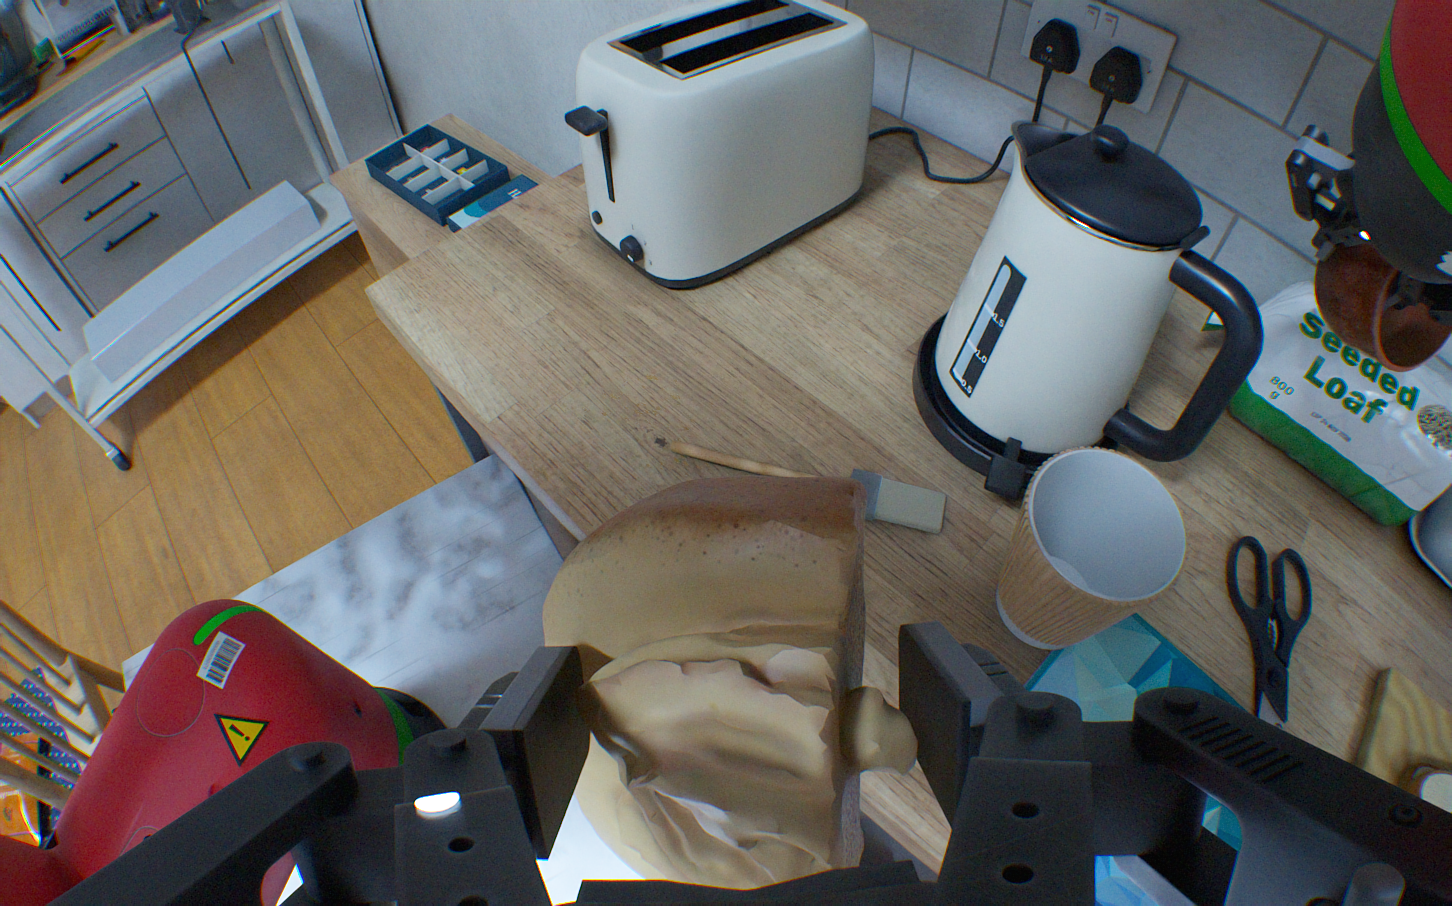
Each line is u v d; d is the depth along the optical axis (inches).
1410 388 16.38
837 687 4.09
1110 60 21.46
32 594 51.40
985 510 19.49
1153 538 15.20
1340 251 12.59
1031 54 23.62
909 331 23.48
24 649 27.25
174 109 59.54
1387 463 17.14
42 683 26.97
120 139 56.18
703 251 23.14
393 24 68.35
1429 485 16.19
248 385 68.03
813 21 22.52
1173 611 17.54
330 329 72.81
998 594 17.61
